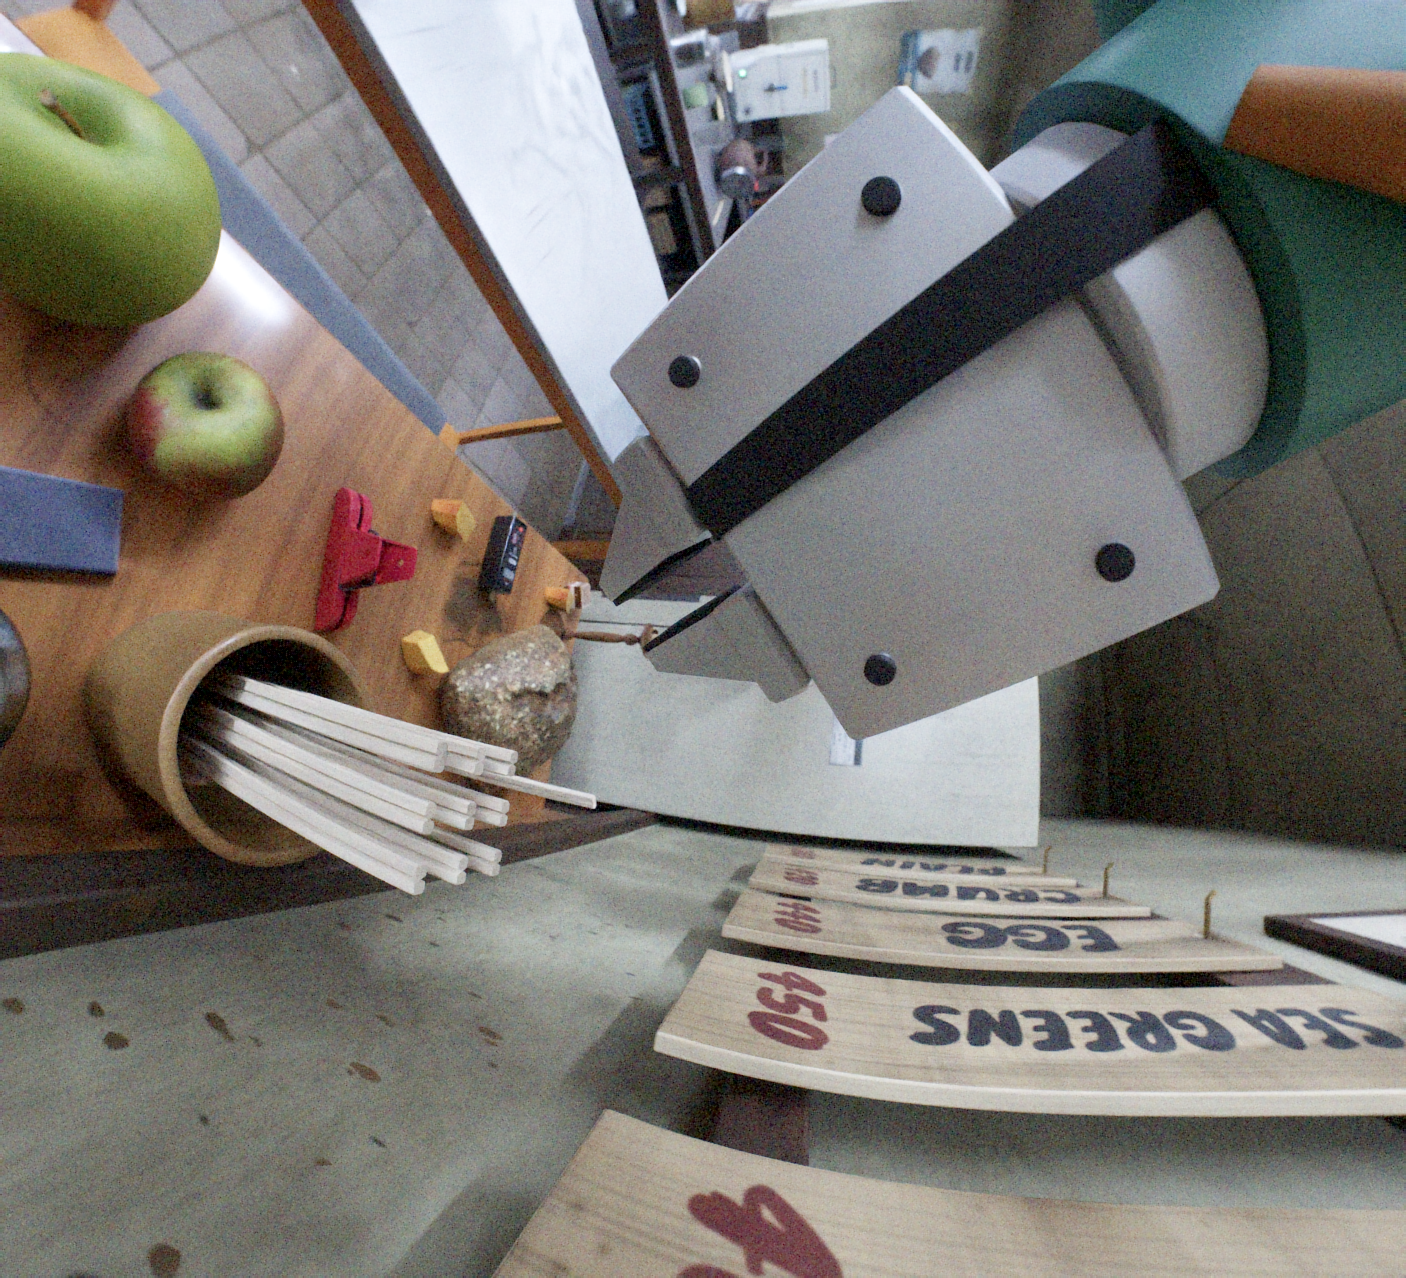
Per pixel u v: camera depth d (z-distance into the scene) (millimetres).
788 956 193
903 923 214
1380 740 443
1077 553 58
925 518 68
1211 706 867
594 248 521
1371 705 465
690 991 126
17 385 92
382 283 993
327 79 652
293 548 233
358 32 173
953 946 178
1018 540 62
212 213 105
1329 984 103
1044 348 50
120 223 79
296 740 136
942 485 65
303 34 564
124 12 313
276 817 108
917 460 66
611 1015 146
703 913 291
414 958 150
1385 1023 68
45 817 105
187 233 99
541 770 538
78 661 122
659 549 109
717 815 641
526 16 292
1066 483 56
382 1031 101
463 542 394
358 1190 52
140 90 329
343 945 140
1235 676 795
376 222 915
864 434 68
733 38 1520
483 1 242
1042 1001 119
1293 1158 54
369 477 286
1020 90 1464
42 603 109
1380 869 285
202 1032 72
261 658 192
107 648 131
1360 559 495
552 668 426
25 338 91
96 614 129
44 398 101
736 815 635
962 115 1683
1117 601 57
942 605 72
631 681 740
